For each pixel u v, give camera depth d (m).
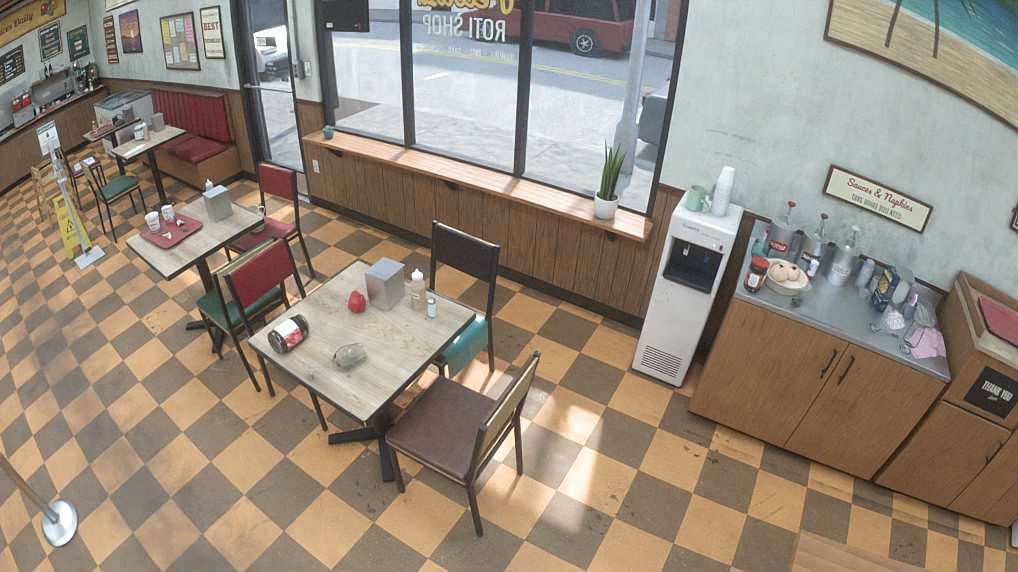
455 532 2.026
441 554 1.935
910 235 1.904
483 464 1.869
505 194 2.901
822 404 2.027
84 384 2.435
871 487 2.110
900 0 1.395
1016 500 1.446
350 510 2.071
